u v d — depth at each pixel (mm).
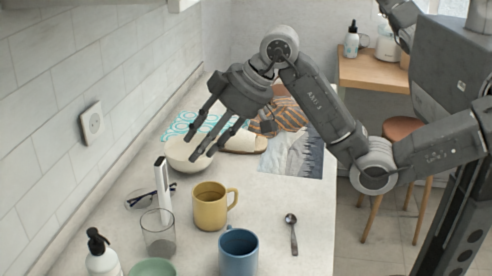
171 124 1334
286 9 2114
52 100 744
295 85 688
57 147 780
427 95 861
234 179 1074
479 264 1840
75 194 867
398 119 1912
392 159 716
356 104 2309
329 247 851
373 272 1856
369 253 1973
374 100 2268
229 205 935
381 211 2268
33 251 716
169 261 750
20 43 621
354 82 1678
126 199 988
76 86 824
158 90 1299
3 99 600
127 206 964
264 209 967
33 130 694
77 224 871
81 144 874
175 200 991
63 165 809
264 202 991
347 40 1896
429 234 1183
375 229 2133
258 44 2257
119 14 963
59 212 806
